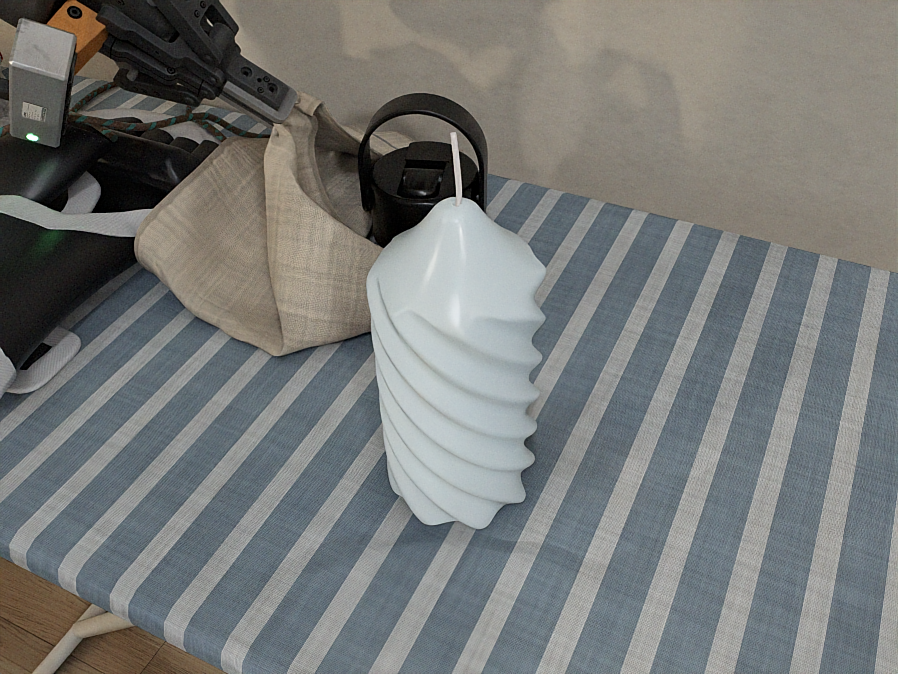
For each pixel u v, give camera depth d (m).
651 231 0.548
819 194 0.547
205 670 1.246
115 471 0.414
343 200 0.562
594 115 0.582
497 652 0.342
